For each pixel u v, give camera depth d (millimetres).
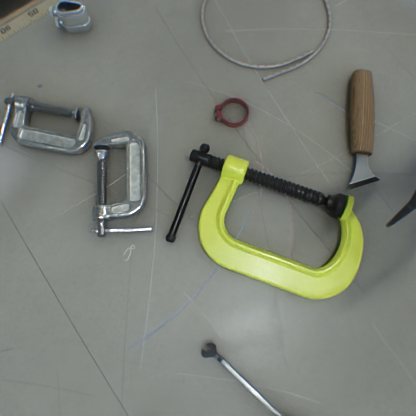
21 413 397
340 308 411
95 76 493
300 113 469
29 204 454
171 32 506
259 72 485
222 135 466
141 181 438
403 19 498
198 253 432
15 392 402
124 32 509
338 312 410
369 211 436
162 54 498
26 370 407
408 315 406
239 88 481
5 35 516
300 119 467
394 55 485
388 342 400
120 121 476
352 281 417
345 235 410
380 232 429
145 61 496
